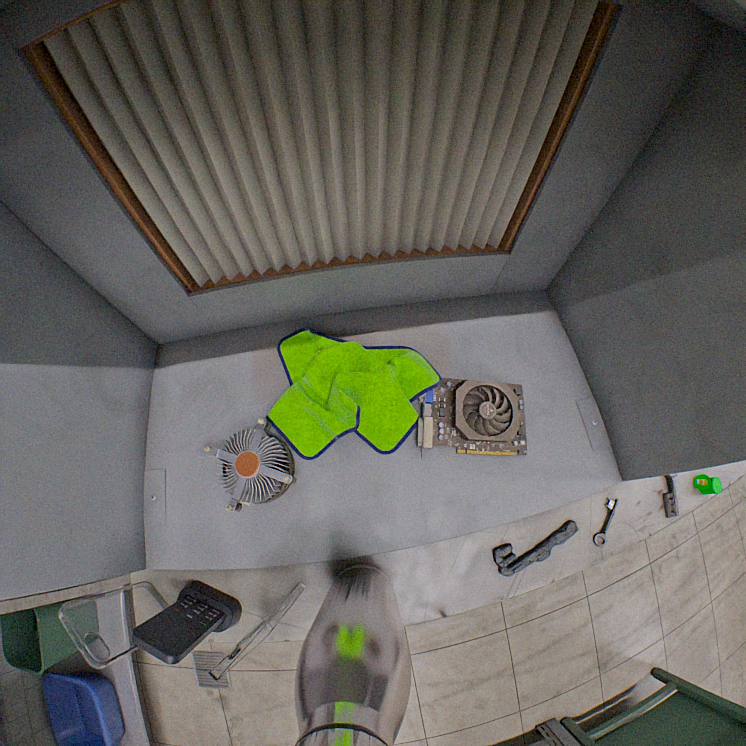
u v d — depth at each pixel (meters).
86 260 0.255
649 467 0.307
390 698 0.106
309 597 0.312
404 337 0.448
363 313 0.464
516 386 0.411
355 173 0.269
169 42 0.126
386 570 0.329
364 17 0.148
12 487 0.159
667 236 0.241
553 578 0.318
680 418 0.260
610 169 0.263
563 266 0.431
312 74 0.182
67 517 0.211
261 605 0.305
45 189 0.170
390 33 0.160
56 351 0.234
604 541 0.330
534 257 0.406
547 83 0.197
